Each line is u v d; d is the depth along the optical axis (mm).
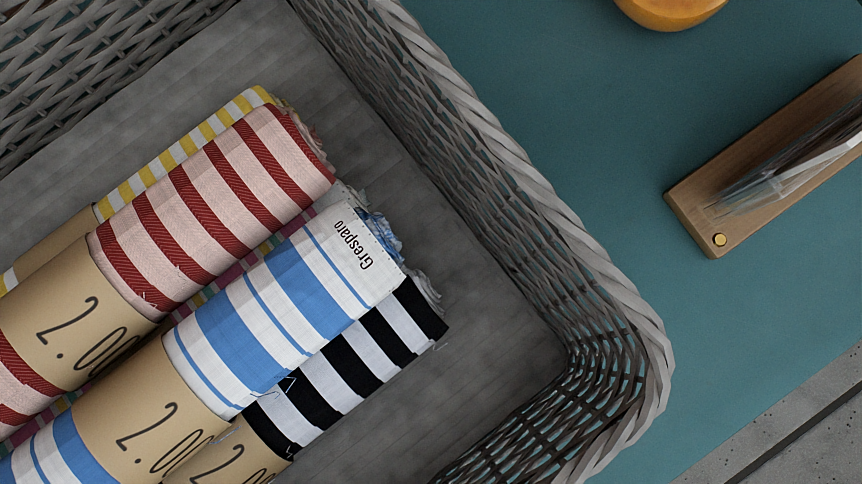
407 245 435
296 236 350
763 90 451
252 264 381
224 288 352
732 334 435
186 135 400
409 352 384
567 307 378
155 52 440
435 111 358
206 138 392
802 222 442
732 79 451
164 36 456
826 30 454
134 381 334
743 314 436
